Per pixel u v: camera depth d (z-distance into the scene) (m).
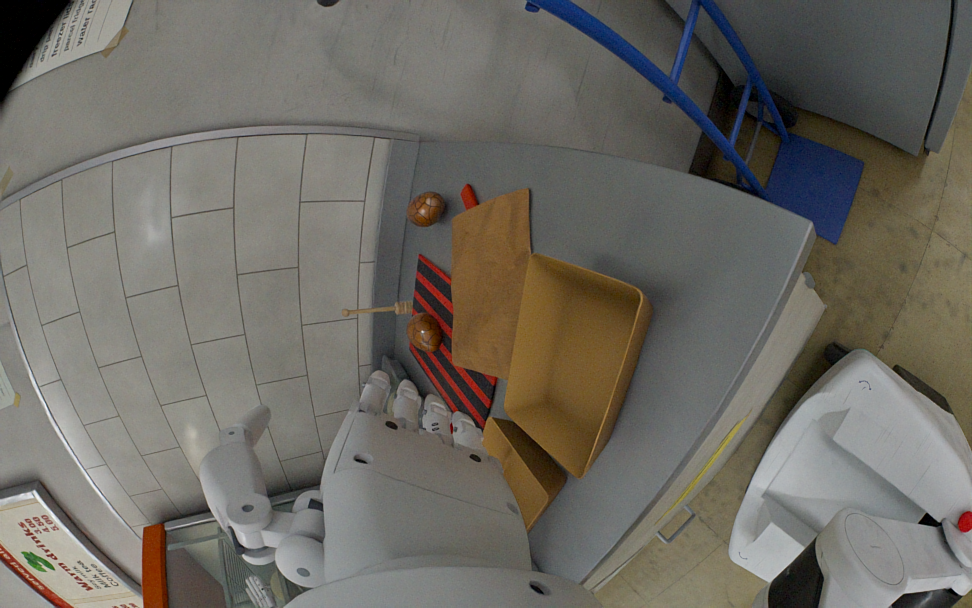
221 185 0.255
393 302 0.535
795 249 0.115
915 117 0.199
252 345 0.413
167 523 0.377
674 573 1.196
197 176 0.223
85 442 0.212
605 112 0.534
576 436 0.239
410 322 0.379
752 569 0.589
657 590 1.276
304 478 0.624
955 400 0.374
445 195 0.354
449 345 0.393
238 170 0.260
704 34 0.407
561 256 0.234
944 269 0.351
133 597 0.341
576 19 0.201
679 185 0.153
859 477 0.447
